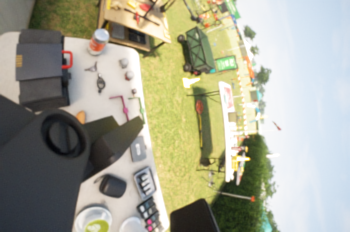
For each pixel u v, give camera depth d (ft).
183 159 6.599
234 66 10.205
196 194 7.579
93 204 1.107
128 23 2.541
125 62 1.536
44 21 1.825
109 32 3.124
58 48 0.591
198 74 8.242
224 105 5.603
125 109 1.595
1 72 0.483
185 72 7.510
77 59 1.124
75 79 1.123
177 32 7.347
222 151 12.322
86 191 1.086
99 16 2.806
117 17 2.275
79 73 1.158
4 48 0.471
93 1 2.918
